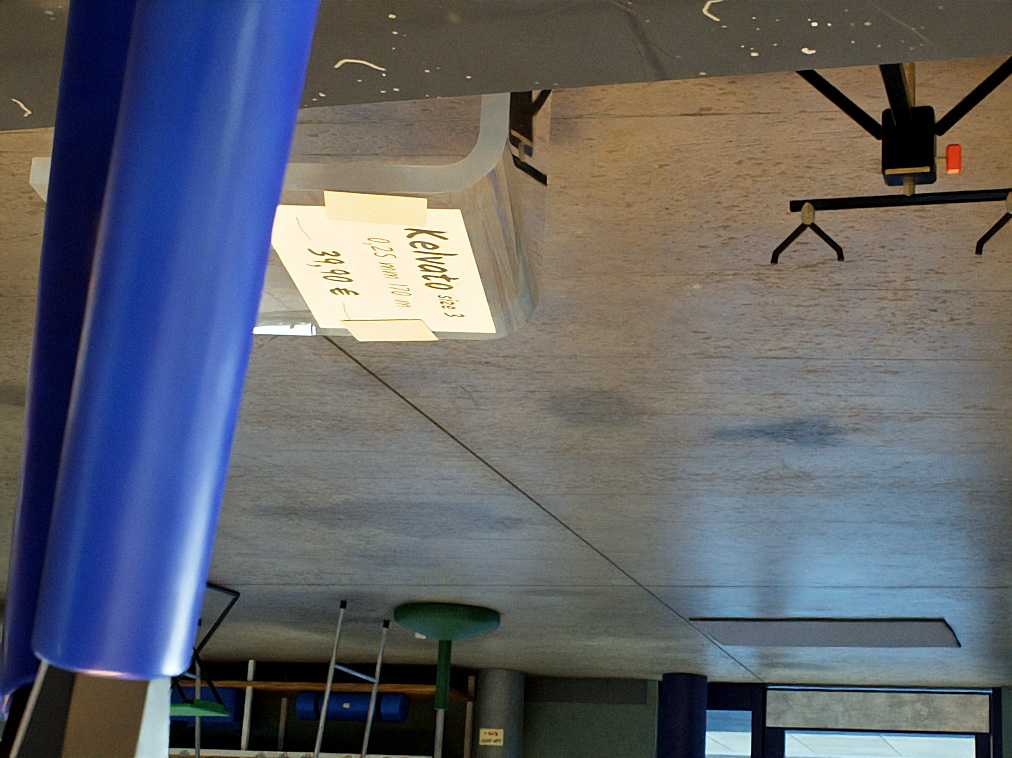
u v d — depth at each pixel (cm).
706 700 831.7
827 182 286.5
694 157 280.2
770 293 337.0
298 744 898.8
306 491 516.8
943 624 661.9
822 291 334.4
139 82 8.6
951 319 345.2
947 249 310.9
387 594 673.2
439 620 684.9
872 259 317.4
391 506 529.3
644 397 407.0
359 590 668.4
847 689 840.4
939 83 251.6
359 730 891.9
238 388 9.2
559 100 263.6
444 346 379.4
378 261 36.9
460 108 268.1
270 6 8.4
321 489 513.3
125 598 9.3
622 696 859.2
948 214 296.1
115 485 9.1
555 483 490.4
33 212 318.7
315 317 40.5
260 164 8.7
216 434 9.2
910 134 207.4
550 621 711.2
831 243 209.4
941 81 251.0
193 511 9.2
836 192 290.1
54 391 14.4
